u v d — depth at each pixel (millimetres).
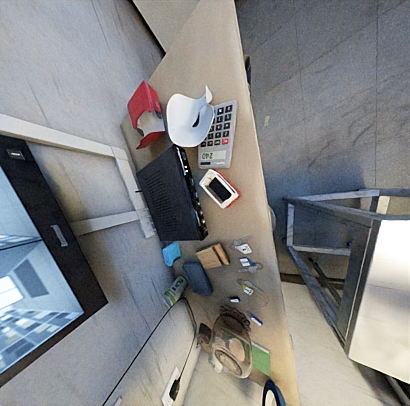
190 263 419
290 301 733
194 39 223
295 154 710
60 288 202
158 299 439
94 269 291
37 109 252
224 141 233
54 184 255
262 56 659
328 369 447
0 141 175
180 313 528
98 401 260
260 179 236
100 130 357
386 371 246
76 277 221
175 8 586
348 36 508
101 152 334
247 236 287
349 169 618
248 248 292
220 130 234
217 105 226
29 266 179
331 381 420
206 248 358
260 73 684
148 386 357
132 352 334
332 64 550
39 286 184
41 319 181
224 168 267
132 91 495
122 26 506
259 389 443
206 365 546
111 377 286
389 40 466
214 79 225
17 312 165
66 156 280
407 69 465
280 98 672
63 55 307
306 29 558
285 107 672
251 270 308
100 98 373
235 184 265
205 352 594
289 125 686
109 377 282
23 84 240
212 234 343
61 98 289
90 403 249
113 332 304
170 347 451
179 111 267
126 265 359
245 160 239
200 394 468
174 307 503
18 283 169
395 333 220
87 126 328
